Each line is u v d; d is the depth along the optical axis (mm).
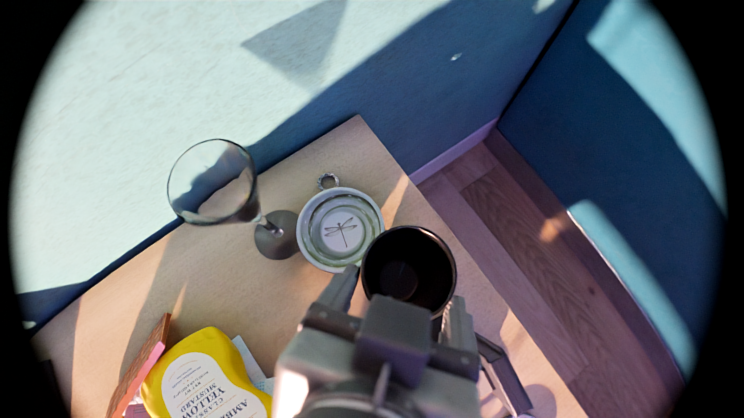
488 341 237
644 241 659
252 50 241
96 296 339
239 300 339
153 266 348
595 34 501
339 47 297
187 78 225
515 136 862
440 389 136
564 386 313
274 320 333
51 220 241
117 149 235
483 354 215
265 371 320
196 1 181
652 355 806
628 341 841
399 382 133
